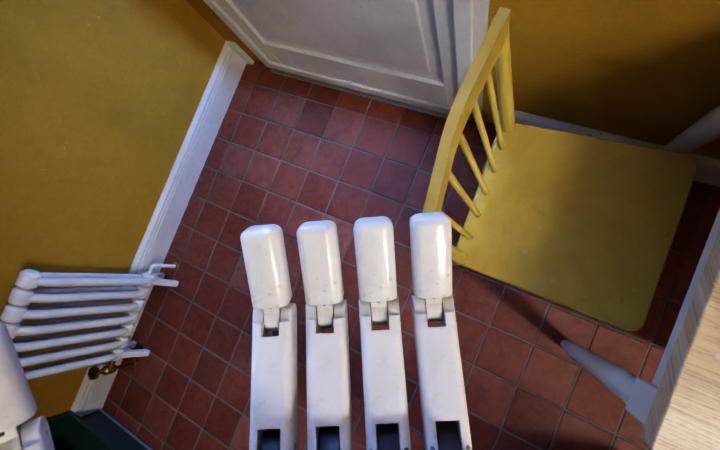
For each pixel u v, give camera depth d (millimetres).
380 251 122
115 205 1466
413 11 954
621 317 804
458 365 122
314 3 1099
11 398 97
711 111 785
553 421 1201
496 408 1256
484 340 1298
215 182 1750
